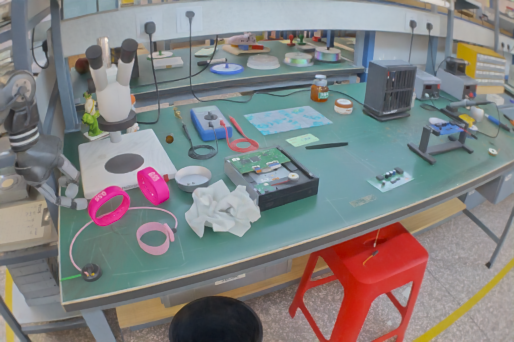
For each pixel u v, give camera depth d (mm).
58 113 1308
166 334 1313
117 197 788
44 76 1041
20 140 519
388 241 1087
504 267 1490
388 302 1424
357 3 1295
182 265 622
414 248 1056
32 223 1046
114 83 734
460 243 1700
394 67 1050
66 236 674
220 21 1151
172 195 796
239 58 1655
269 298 1475
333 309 1415
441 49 1769
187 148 976
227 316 1140
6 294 1379
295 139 1020
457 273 1521
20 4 603
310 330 1332
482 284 1428
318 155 946
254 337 1066
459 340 1181
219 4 1118
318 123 1110
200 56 1686
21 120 506
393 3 1476
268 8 1186
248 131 1063
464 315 1293
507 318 1191
